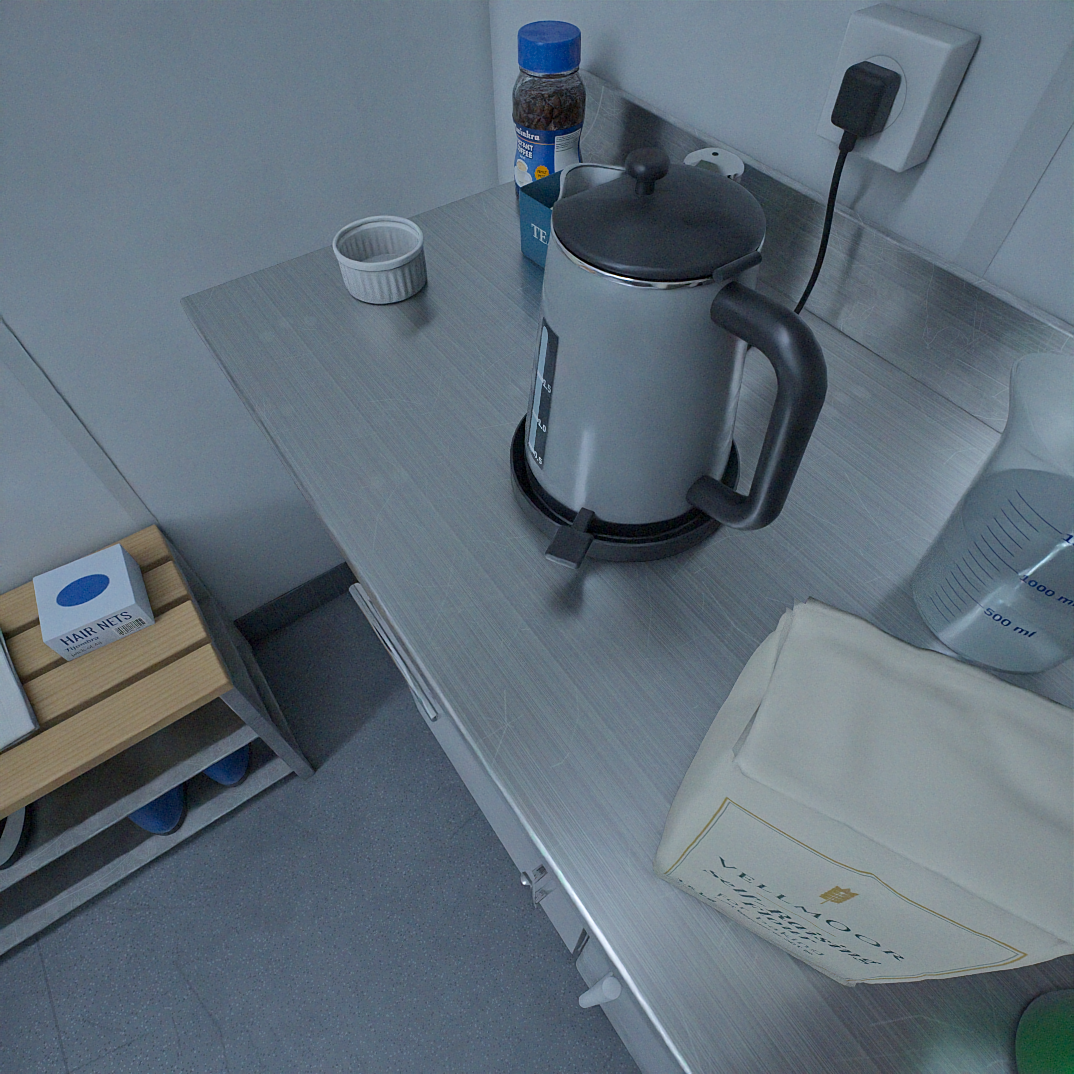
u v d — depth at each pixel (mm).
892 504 524
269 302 685
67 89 685
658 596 477
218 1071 1027
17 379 838
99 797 1030
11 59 647
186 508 1119
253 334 654
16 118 677
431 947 1120
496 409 590
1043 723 220
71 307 820
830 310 648
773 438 364
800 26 557
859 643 237
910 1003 336
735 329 349
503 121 966
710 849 277
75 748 874
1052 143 455
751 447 561
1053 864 194
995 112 474
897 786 208
